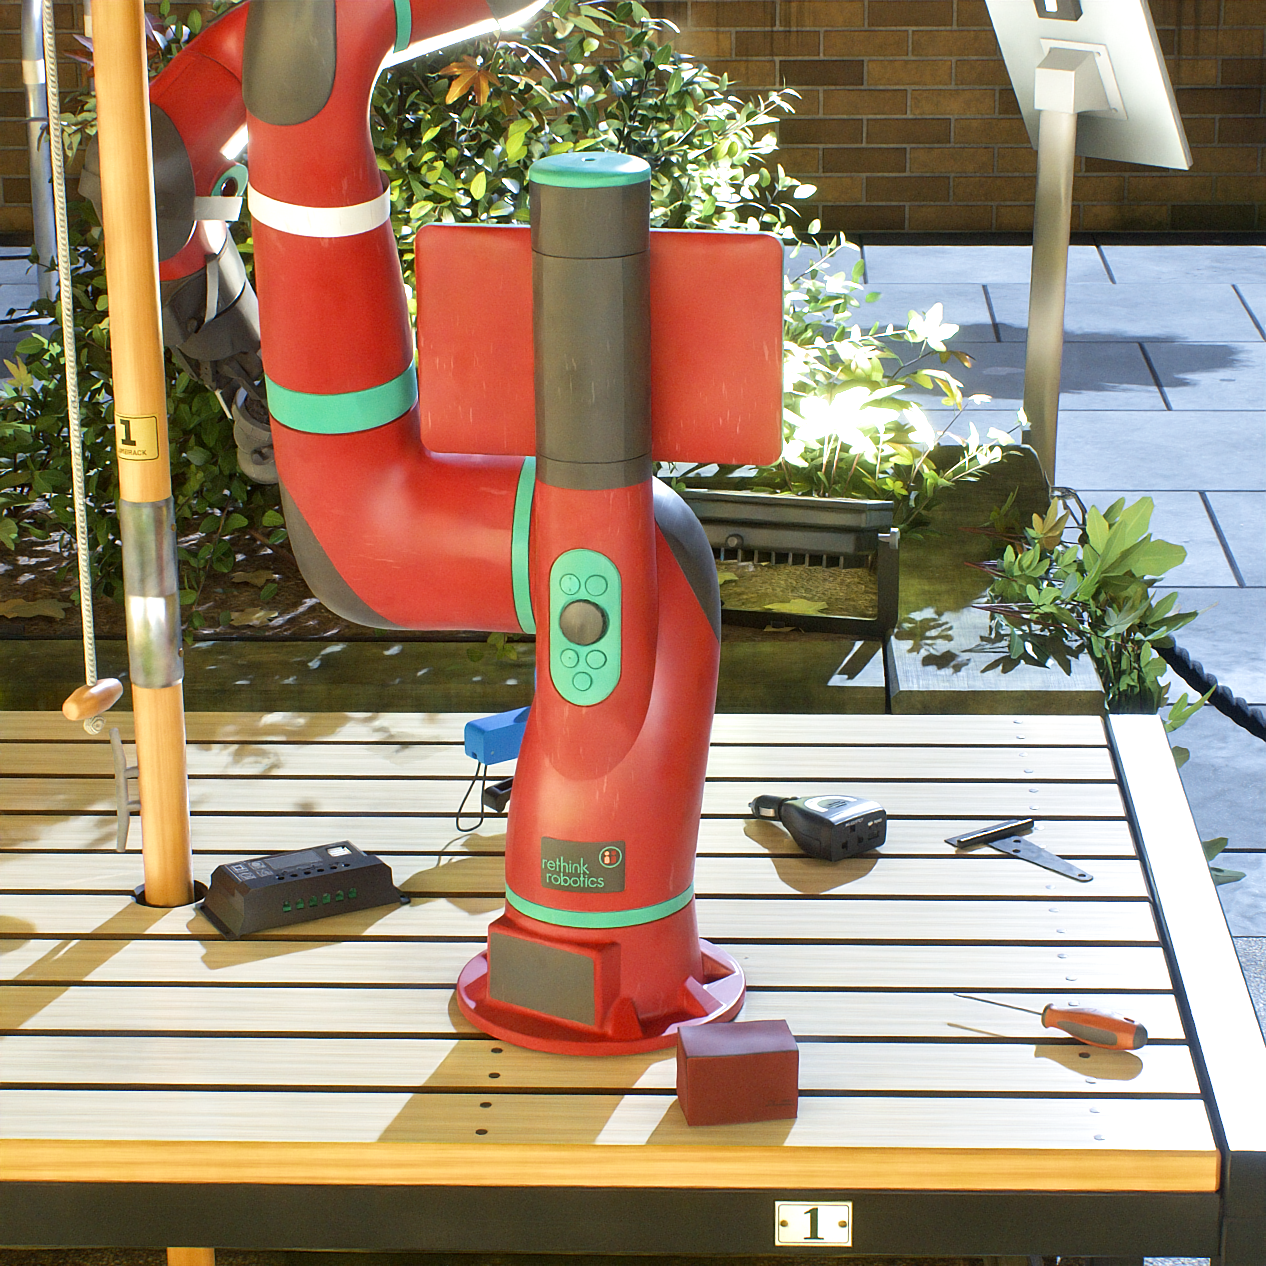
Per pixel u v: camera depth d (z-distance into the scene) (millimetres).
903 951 2487
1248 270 8152
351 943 2510
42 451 4185
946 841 2688
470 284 2279
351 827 2732
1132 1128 2211
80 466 2518
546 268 2218
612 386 2234
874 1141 2196
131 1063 2317
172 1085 2287
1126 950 2485
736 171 3522
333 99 2198
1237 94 8470
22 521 3941
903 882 2610
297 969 2466
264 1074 2299
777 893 2592
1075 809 2754
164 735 2542
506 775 2841
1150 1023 2364
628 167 2201
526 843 2335
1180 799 2772
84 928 2540
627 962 2337
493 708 3342
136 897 2609
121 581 3509
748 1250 2218
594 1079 2287
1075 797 2780
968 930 2521
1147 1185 2187
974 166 8554
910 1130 2211
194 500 3975
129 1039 2354
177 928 2538
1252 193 8550
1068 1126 2214
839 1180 2194
